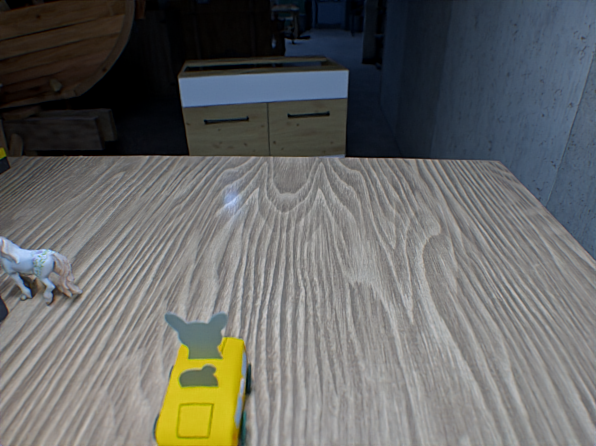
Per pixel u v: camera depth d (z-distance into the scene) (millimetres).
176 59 4630
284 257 594
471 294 520
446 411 373
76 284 538
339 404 381
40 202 753
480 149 1453
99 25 2007
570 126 891
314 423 364
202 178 843
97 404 378
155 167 898
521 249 609
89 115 2429
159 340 452
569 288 526
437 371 414
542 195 1014
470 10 1555
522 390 390
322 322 478
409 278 550
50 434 348
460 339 452
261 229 663
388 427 360
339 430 358
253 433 355
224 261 586
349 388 397
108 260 587
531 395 385
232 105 1840
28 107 2396
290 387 399
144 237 643
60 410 370
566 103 906
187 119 1830
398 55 3245
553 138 964
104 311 492
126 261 585
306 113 1931
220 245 622
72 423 359
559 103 936
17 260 473
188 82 1748
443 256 595
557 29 937
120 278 550
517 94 1159
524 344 443
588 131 824
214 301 510
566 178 907
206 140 1900
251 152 1977
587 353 428
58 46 1985
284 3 12747
